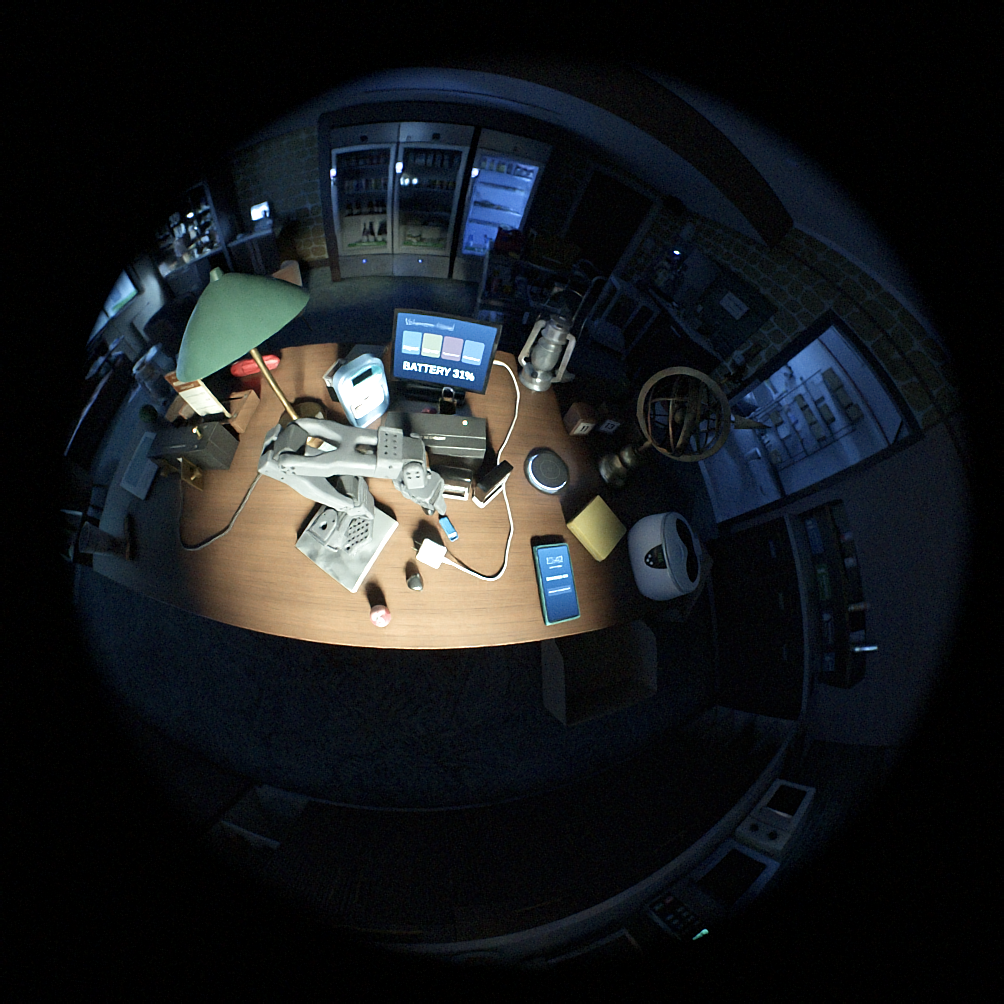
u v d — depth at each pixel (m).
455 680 1.060
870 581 0.572
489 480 0.407
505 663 1.162
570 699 1.140
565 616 0.434
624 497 0.595
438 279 2.324
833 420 1.962
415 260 1.953
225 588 0.255
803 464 2.858
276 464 0.162
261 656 0.742
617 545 0.538
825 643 0.813
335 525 0.305
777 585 1.098
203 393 0.220
